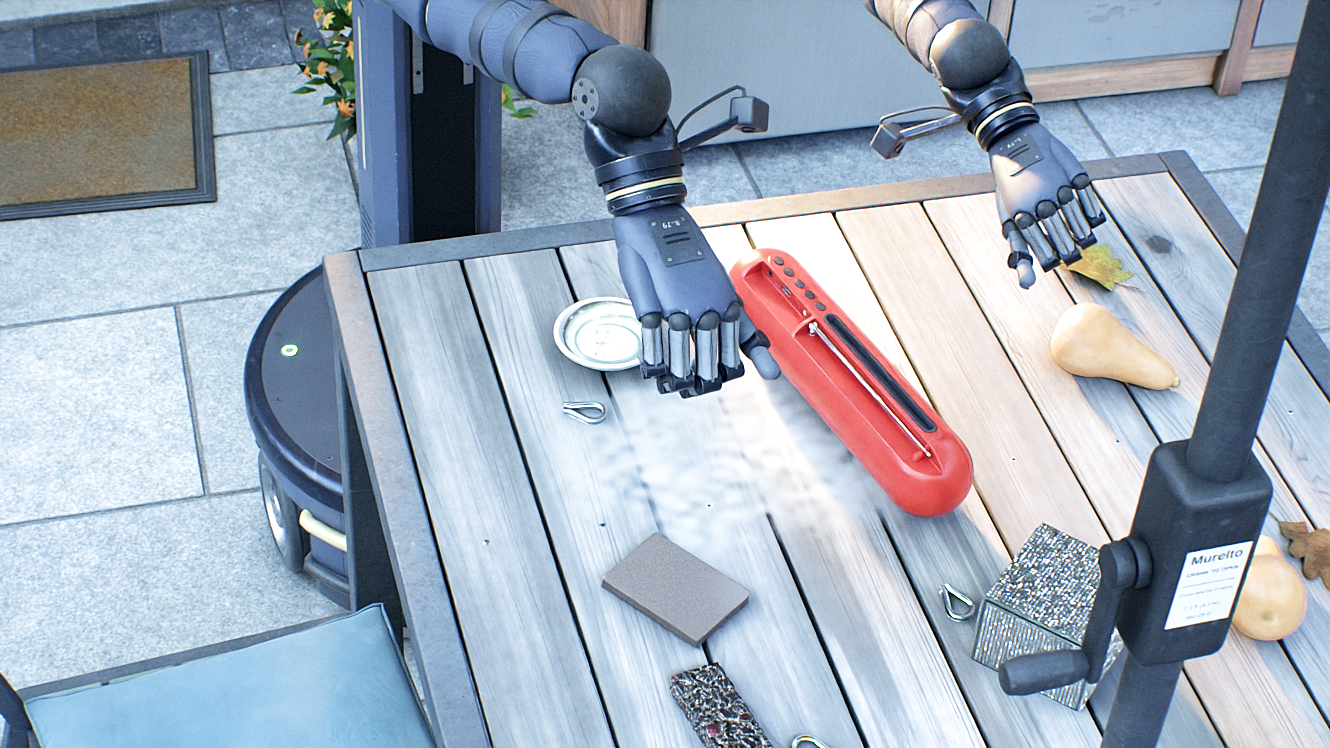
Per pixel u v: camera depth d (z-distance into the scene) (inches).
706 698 66.00
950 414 76.84
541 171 134.92
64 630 105.60
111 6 145.38
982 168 137.55
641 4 128.43
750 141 138.36
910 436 72.04
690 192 134.08
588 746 65.18
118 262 126.59
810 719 66.36
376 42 96.18
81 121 136.05
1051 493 74.15
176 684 78.01
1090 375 77.73
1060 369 78.89
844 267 82.58
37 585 107.67
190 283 125.48
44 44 143.09
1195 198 87.08
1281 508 74.12
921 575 71.02
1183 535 52.83
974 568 71.36
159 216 129.94
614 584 69.43
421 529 71.45
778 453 74.96
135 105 137.55
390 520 71.68
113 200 130.49
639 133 63.37
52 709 77.43
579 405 75.83
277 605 107.63
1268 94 145.83
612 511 72.52
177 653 82.37
